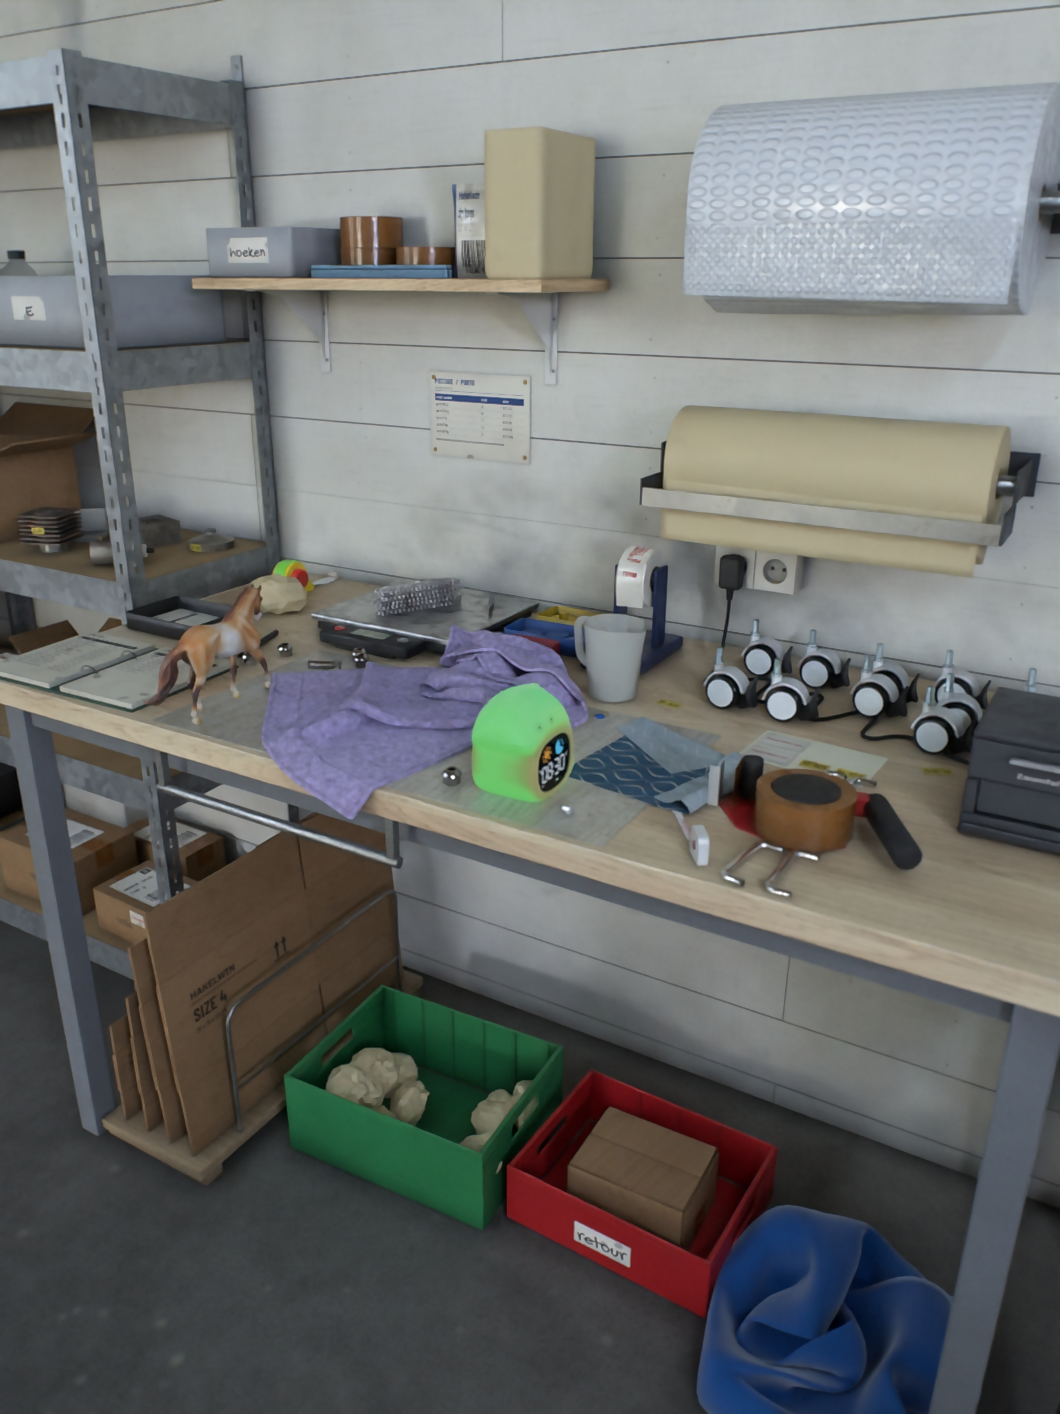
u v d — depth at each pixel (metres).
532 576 1.995
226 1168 1.939
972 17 1.389
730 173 1.343
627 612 1.918
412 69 1.803
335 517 2.189
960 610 1.628
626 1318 1.661
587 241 1.695
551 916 2.228
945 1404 1.206
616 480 1.849
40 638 2.452
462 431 1.971
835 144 1.283
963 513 1.420
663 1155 1.809
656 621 1.729
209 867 2.617
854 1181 1.915
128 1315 1.661
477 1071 2.112
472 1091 2.114
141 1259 1.757
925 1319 1.532
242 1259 1.758
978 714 1.443
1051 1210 1.854
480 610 1.897
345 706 1.467
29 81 1.717
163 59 2.053
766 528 1.560
